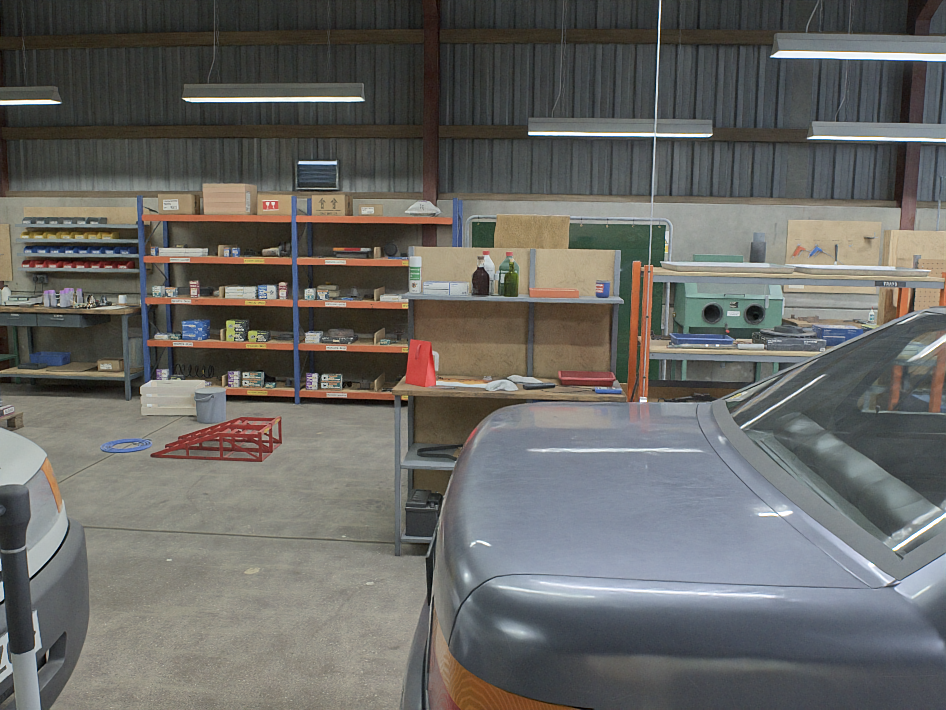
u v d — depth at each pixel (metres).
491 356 4.527
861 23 7.697
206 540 4.413
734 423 2.210
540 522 1.558
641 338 3.974
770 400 2.714
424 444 4.581
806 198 7.891
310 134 8.163
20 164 8.517
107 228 8.319
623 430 2.247
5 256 8.450
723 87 7.867
